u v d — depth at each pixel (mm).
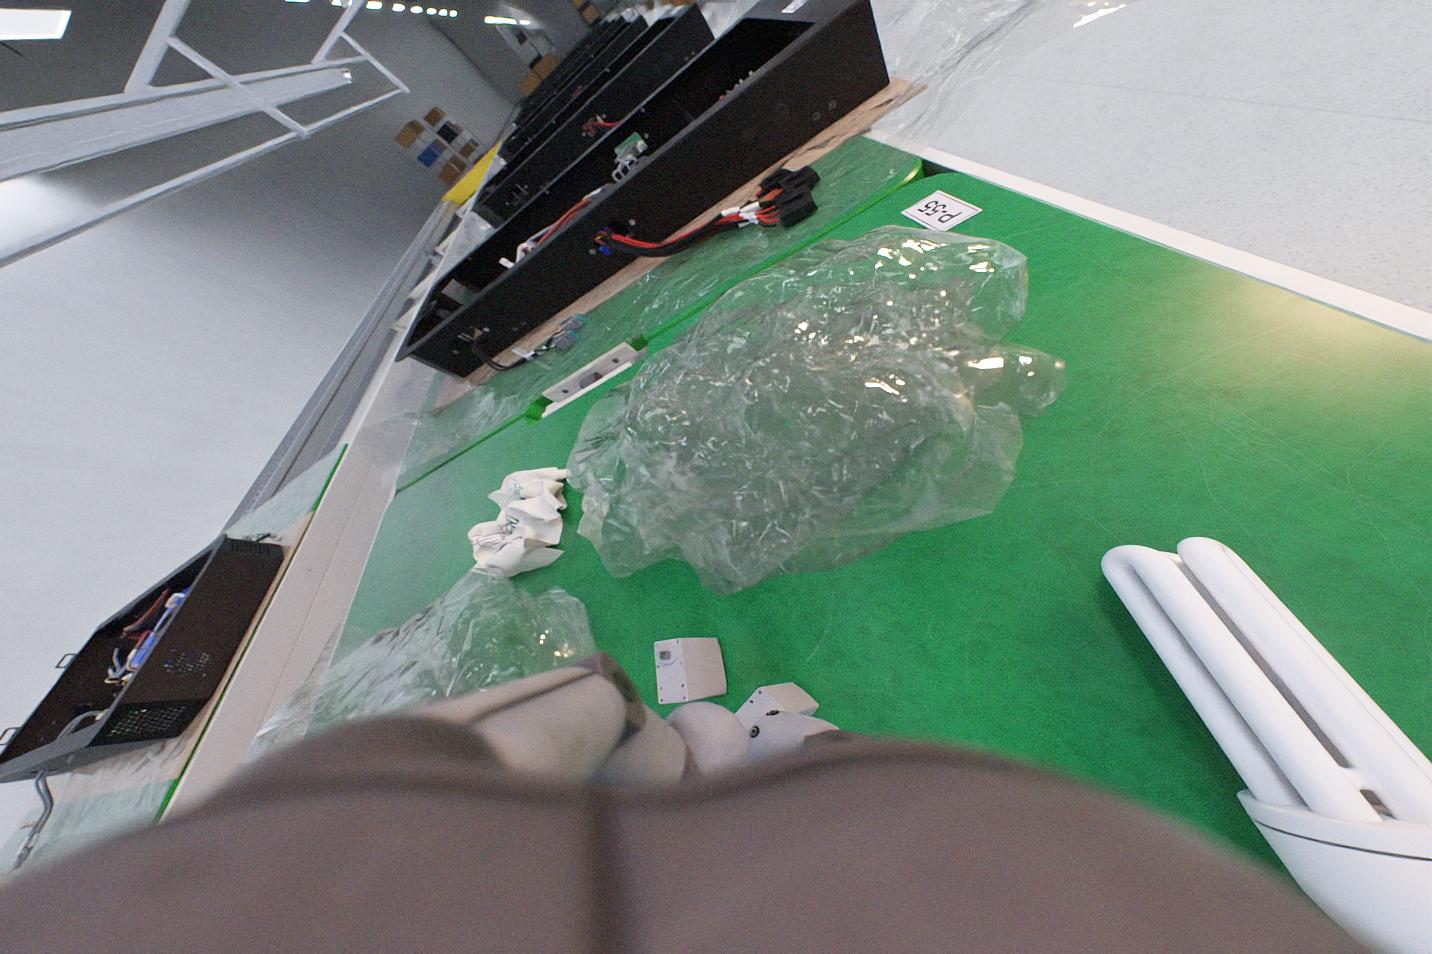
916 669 211
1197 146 1097
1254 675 131
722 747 88
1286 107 1025
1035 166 1355
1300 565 162
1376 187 851
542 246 641
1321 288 206
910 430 277
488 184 1627
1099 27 1522
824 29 464
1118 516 199
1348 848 108
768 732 109
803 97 516
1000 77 1683
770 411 353
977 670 198
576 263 664
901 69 2150
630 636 314
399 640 485
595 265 671
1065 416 232
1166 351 222
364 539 1007
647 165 558
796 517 290
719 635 276
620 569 354
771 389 366
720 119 523
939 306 315
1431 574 146
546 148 1274
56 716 1062
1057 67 1534
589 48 2422
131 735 650
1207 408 201
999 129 1533
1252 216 945
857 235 409
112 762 814
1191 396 207
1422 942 97
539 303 718
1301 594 159
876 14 2688
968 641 205
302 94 2767
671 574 323
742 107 516
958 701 196
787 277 436
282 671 768
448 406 820
